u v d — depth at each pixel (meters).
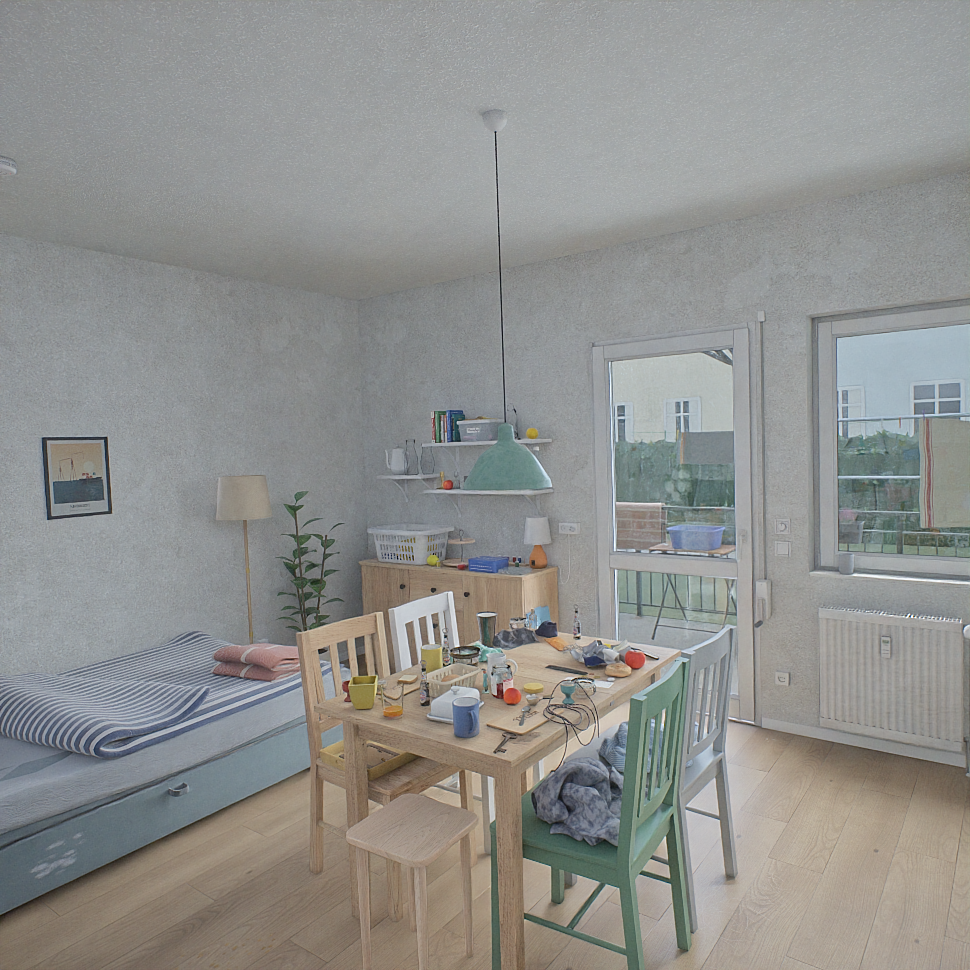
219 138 2.650
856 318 3.651
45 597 3.827
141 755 2.843
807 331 3.727
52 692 3.240
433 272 4.805
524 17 1.965
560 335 4.556
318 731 2.703
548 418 4.648
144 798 2.859
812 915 2.400
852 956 2.206
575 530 4.536
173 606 4.403
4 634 3.673
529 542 4.562
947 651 3.307
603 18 1.983
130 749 2.808
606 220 3.804
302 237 3.913
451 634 3.347
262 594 4.918
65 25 1.927
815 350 3.790
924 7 1.985
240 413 4.775
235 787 3.190
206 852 2.911
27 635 3.758
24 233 3.674
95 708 3.033
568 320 4.515
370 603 5.123
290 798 3.340
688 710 2.309
